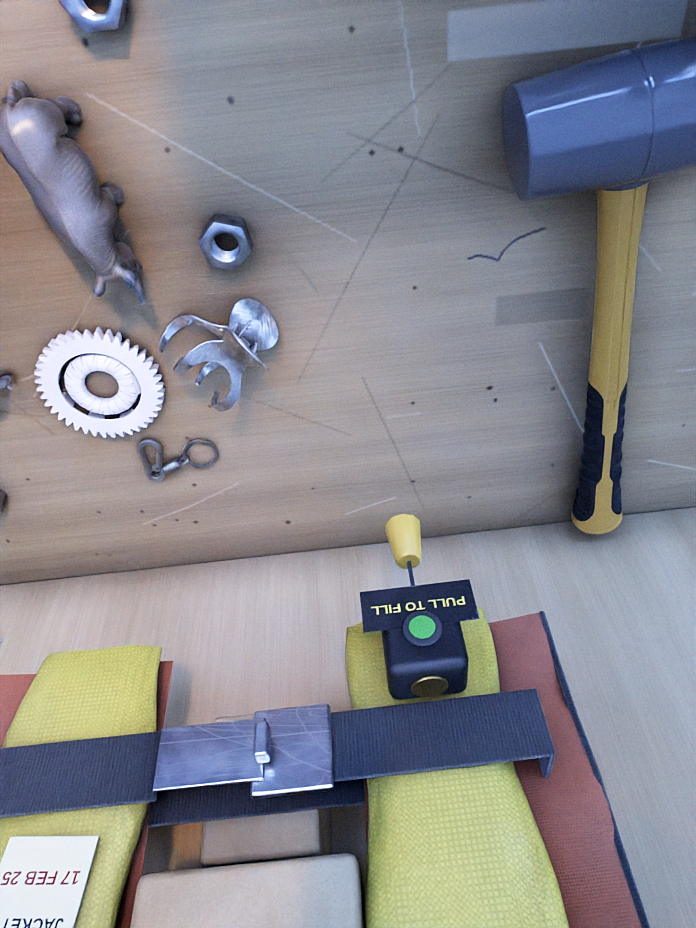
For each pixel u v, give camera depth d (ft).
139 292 1.394
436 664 1.202
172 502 1.929
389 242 1.453
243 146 1.300
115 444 1.773
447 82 1.248
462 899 1.015
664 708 1.601
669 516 2.068
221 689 1.755
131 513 1.947
